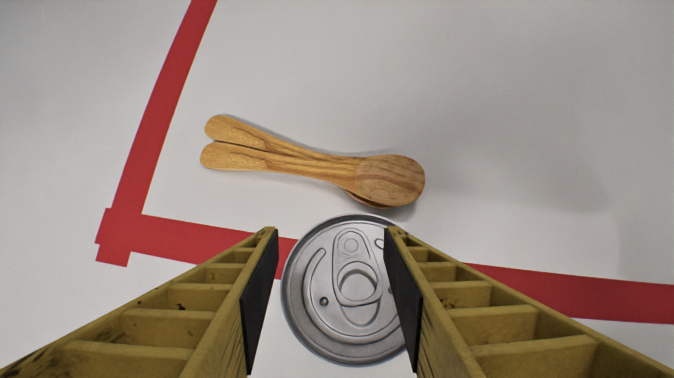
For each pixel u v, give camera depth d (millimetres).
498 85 323
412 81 328
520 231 277
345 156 296
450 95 321
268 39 354
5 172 319
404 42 344
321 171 285
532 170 293
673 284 253
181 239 287
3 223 300
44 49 376
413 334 93
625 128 303
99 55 363
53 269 282
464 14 355
